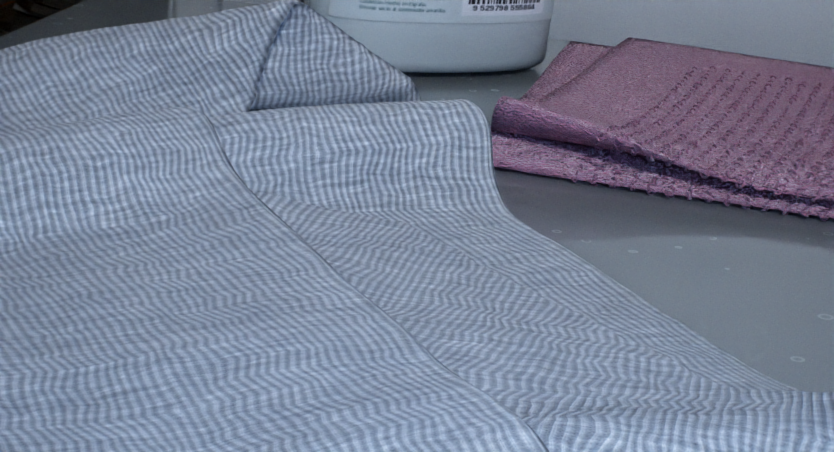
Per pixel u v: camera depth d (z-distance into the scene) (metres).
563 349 0.355
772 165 0.501
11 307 0.358
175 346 0.335
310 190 0.449
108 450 0.300
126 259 0.390
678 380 0.342
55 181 0.409
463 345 0.352
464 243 0.434
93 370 0.327
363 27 0.592
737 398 0.327
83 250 0.397
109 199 0.414
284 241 0.396
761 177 0.491
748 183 0.488
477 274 0.404
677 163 0.491
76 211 0.410
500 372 0.340
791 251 0.459
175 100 0.494
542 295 0.402
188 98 0.494
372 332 0.345
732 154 0.511
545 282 0.411
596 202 0.486
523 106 0.499
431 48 0.597
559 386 0.335
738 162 0.499
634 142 0.494
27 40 0.611
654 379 0.342
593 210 0.479
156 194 0.420
